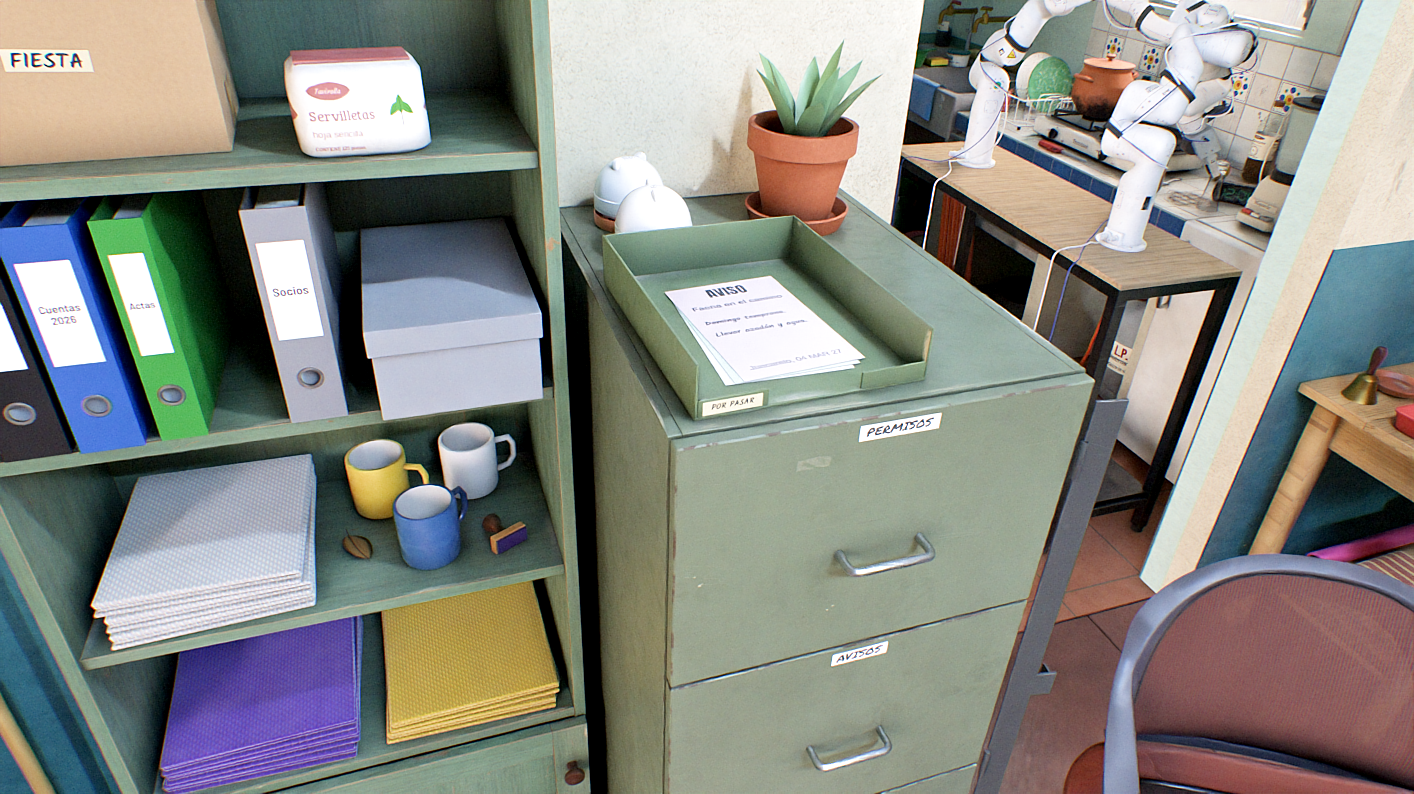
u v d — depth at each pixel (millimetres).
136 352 907
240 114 1012
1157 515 2836
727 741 1029
